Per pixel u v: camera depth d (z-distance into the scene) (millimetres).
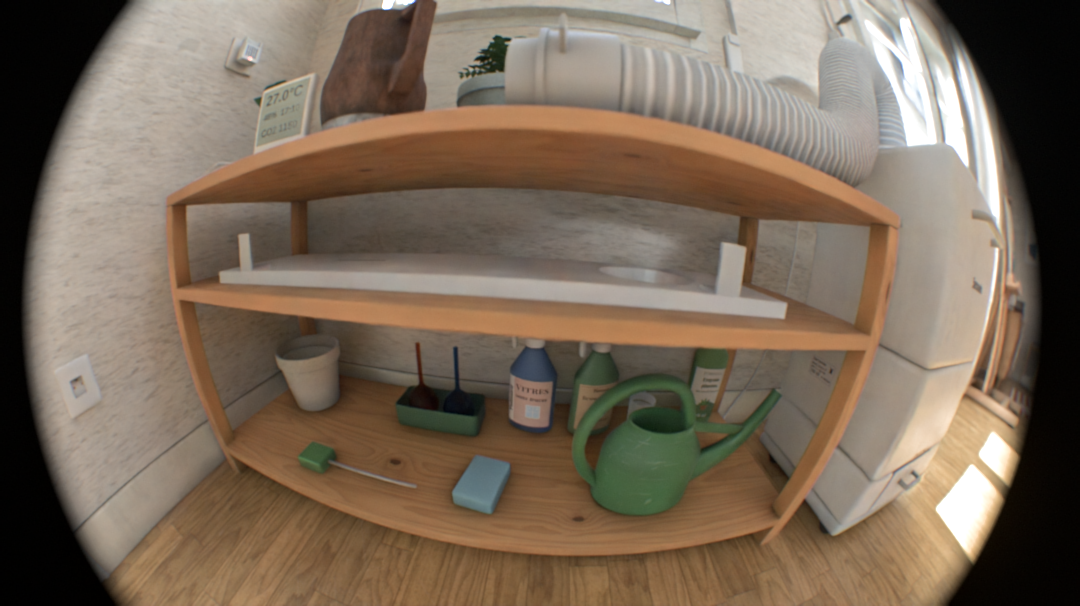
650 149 214
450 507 375
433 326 241
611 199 584
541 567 348
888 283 193
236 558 206
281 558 252
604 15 438
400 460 455
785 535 320
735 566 297
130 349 190
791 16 360
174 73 147
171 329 291
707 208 519
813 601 169
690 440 353
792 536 311
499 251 628
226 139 349
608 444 385
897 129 221
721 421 590
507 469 433
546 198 593
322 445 417
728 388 681
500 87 333
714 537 307
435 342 694
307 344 606
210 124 291
